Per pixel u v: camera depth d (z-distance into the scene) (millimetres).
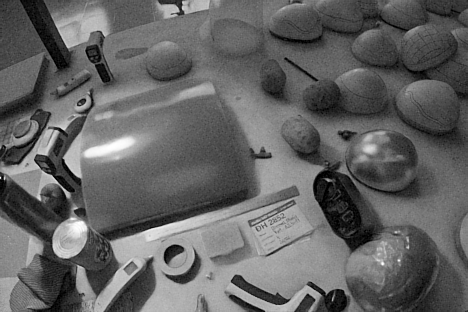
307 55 837
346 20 875
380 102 666
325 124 670
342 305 429
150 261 500
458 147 609
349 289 444
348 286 446
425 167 582
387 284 373
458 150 603
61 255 408
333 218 492
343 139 641
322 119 680
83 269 490
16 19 3082
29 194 442
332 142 638
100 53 723
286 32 864
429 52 681
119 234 533
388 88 740
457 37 757
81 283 473
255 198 566
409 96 634
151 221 543
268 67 704
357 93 655
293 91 743
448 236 483
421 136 635
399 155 507
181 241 503
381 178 529
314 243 505
